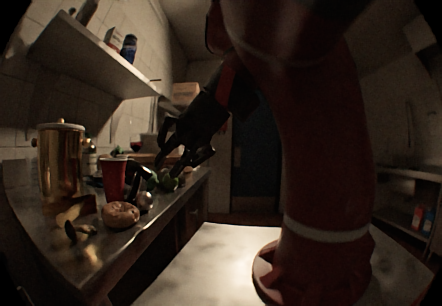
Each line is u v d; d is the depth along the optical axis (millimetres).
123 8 694
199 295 154
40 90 290
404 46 663
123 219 234
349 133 130
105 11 535
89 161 534
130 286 460
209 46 331
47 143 195
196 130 312
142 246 236
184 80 2670
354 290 98
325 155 144
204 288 168
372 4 521
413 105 947
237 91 275
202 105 280
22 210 114
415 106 903
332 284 118
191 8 1376
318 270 130
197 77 2728
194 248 269
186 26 1728
